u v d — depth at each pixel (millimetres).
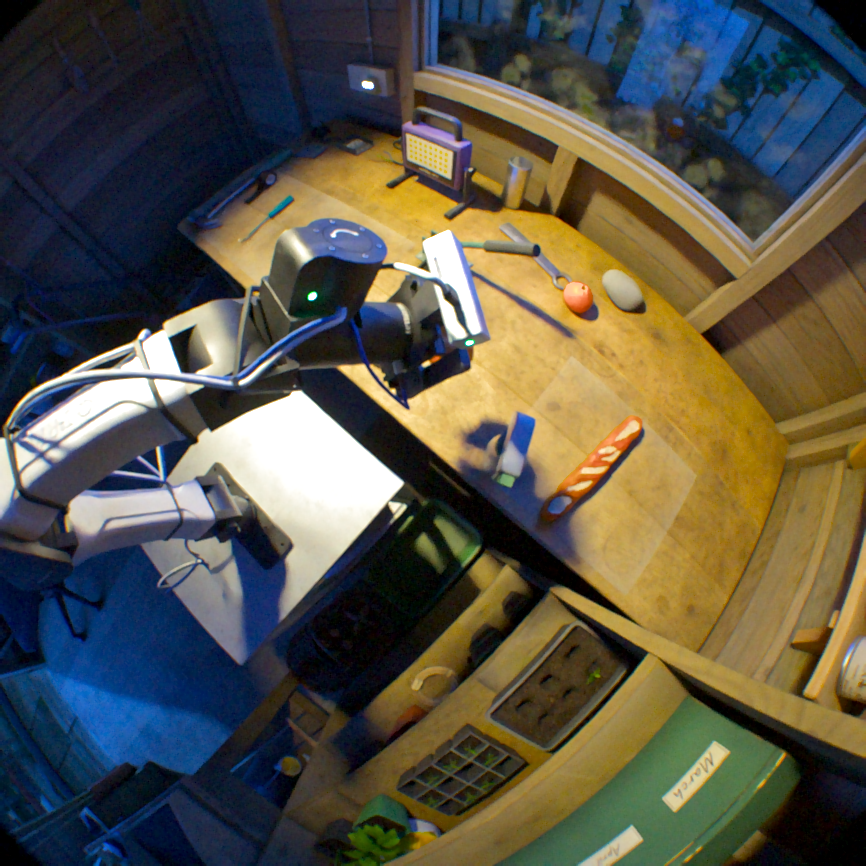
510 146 601
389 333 281
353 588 1260
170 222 1227
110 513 238
